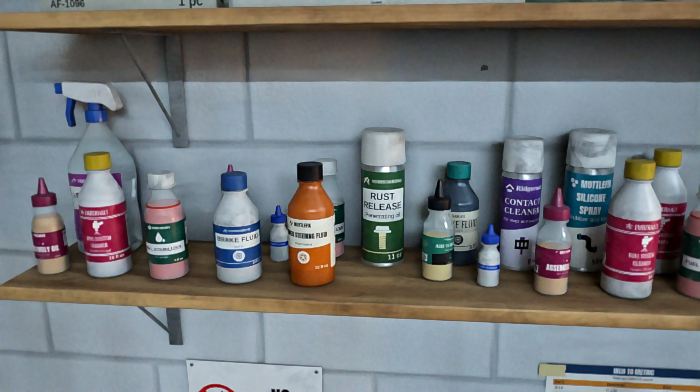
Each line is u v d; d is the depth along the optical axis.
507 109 0.848
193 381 1.023
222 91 0.887
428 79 0.847
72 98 0.847
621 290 0.713
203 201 0.936
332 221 0.752
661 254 0.778
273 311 0.726
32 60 0.910
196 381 1.023
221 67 0.878
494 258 0.743
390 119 0.868
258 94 0.882
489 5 0.606
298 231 0.739
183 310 0.993
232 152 0.910
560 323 0.686
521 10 0.604
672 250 0.776
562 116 0.839
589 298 0.718
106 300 0.751
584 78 0.822
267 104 0.884
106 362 1.038
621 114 0.828
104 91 0.840
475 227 0.821
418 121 0.864
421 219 0.902
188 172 0.927
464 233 0.813
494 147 0.864
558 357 0.935
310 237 0.737
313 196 0.736
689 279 0.711
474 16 0.611
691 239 0.703
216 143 0.913
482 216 0.890
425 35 0.832
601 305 0.698
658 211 0.687
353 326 0.963
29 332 1.041
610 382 0.934
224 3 0.738
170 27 0.677
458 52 0.832
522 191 0.781
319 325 0.969
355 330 0.964
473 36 0.825
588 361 0.931
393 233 0.820
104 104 0.845
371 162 0.796
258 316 0.982
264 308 0.727
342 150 0.889
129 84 0.901
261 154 0.905
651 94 0.817
